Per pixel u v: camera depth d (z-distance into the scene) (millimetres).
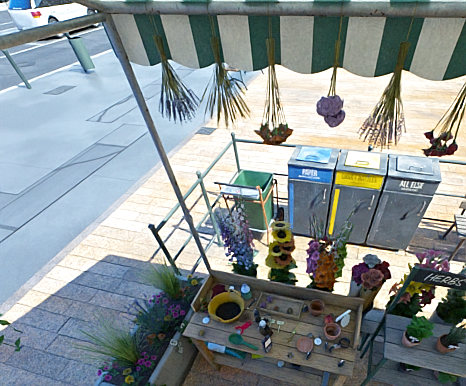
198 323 1819
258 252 3349
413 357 1572
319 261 1651
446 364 1541
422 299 1644
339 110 958
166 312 2161
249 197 2693
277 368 2181
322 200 2956
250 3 823
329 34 861
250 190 2780
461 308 1653
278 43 911
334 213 3054
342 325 1757
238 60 981
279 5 807
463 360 1553
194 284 2303
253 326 1795
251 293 1964
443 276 1369
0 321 752
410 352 1591
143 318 1955
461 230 2857
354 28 834
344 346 1669
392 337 1654
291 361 1638
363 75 921
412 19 761
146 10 898
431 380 1904
